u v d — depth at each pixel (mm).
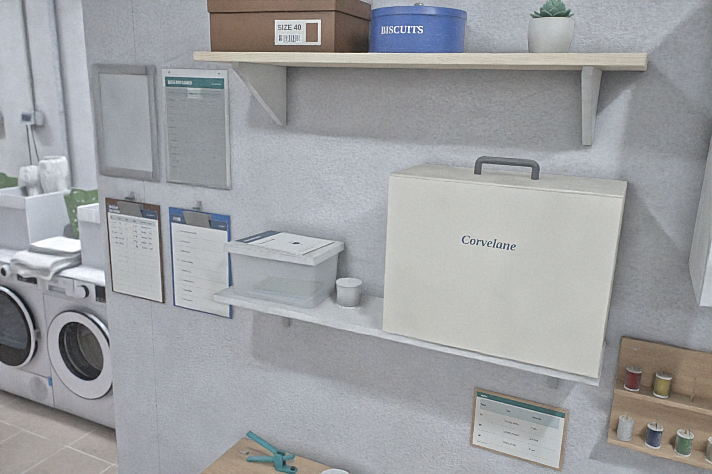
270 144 1603
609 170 1251
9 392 3558
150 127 1760
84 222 3122
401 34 1155
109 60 1786
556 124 1277
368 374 1622
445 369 1516
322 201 1570
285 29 1267
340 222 1559
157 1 1665
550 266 1141
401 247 1270
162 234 1845
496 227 1171
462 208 1193
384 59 1163
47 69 3877
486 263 1195
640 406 1312
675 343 1267
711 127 1157
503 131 1328
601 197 1075
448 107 1370
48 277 3075
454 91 1357
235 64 1357
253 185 1656
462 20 1186
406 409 1592
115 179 1881
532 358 1195
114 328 2031
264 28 1286
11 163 4229
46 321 3240
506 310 1198
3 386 3543
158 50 1700
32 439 3106
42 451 3009
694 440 1279
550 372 1192
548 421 1419
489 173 1290
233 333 1804
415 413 1583
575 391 1382
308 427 1753
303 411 1749
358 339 1612
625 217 1256
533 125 1297
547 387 1409
